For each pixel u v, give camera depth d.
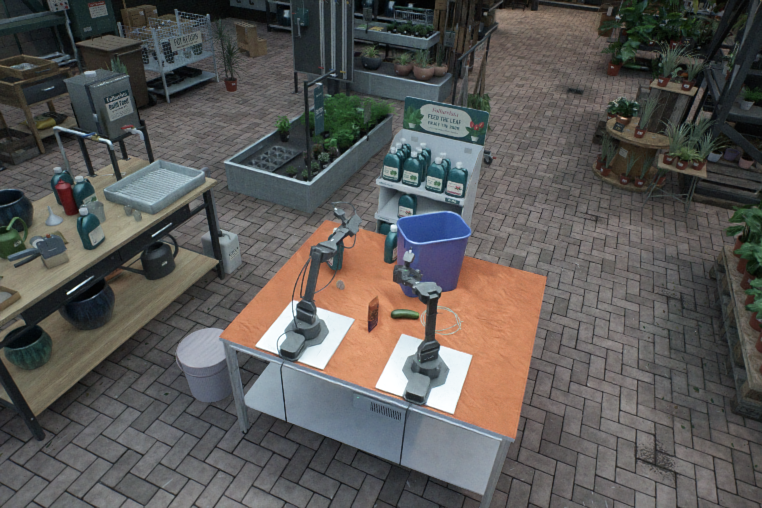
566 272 4.296
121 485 2.619
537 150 6.299
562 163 6.030
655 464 2.881
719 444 3.012
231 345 2.456
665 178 5.760
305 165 5.133
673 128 5.358
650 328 3.789
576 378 3.360
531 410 3.133
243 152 5.132
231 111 6.797
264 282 3.981
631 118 5.542
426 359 2.239
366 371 2.305
